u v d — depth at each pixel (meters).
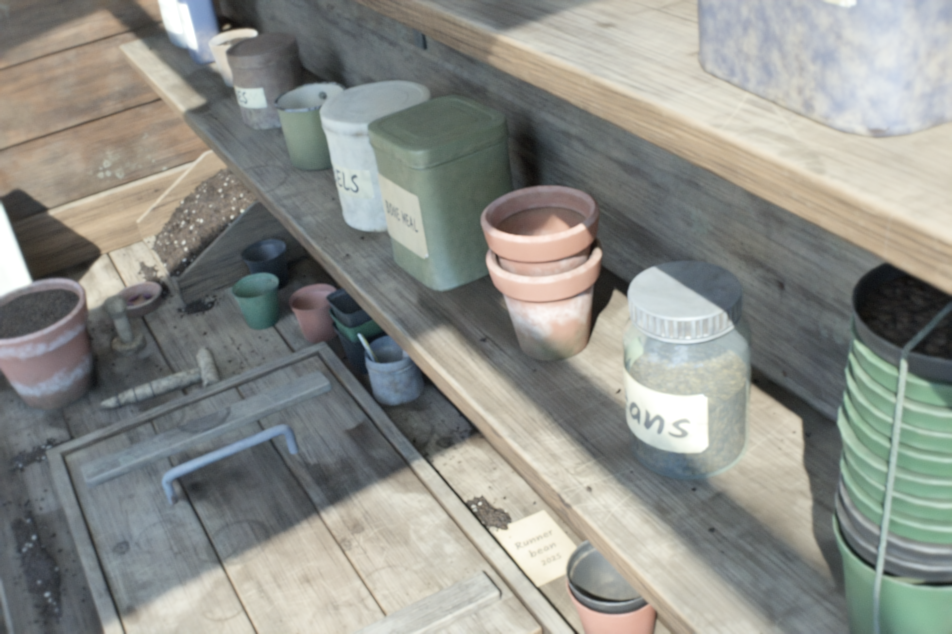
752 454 0.739
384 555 1.181
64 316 1.501
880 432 0.491
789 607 0.622
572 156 0.965
